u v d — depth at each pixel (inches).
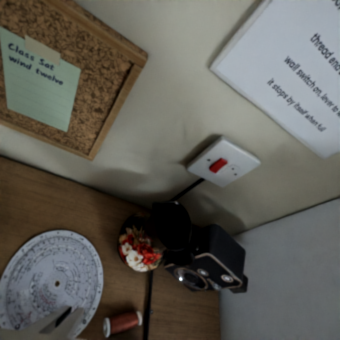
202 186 16.58
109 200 17.79
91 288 14.43
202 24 7.76
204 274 15.75
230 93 9.96
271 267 19.14
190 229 13.81
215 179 14.65
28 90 9.89
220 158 12.79
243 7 7.27
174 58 8.82
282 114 10.38
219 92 9.96
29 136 13.18
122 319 14.12
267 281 19.08
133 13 7.61
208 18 7.59
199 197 17.98
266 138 12.10
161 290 17.31
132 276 16.45
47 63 8.78
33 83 9.58
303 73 8.69
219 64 8.63
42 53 8.43
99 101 10.21
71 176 16.59
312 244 16.85
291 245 18.20
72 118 11.17
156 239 12.88
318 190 16.01
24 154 14.69
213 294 19.99
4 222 13.30
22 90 9.91
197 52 8.57
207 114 11.03
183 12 7.49
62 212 15.40
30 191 14.76
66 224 15.24
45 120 11.34
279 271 18.43
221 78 9.13
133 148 13.52
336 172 14.15
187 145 12.99
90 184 17.38
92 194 17.17
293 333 16.23
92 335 13.61
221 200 18.16
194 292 18.59
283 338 16.70
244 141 12.41
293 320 16.47
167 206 13.88
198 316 18.26
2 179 14.11
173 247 12.60
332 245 15.72
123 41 7.99
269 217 20.23
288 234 18.70
